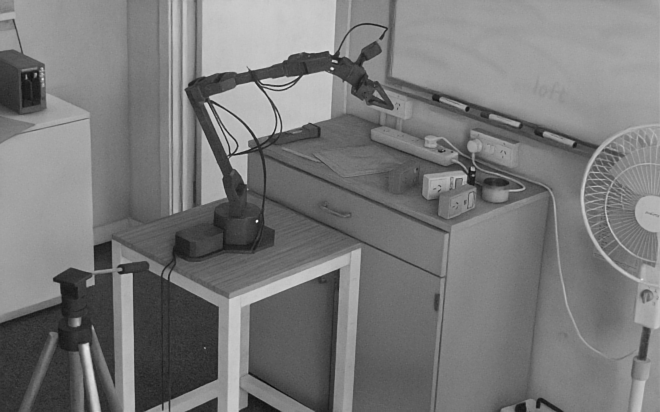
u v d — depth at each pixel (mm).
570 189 3582
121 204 5219
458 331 3518
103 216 5174
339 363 3633
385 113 4039
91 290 4803
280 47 5068
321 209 3631
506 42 3611
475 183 3619
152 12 4825
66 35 4790
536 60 3549
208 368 4306
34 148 4340
